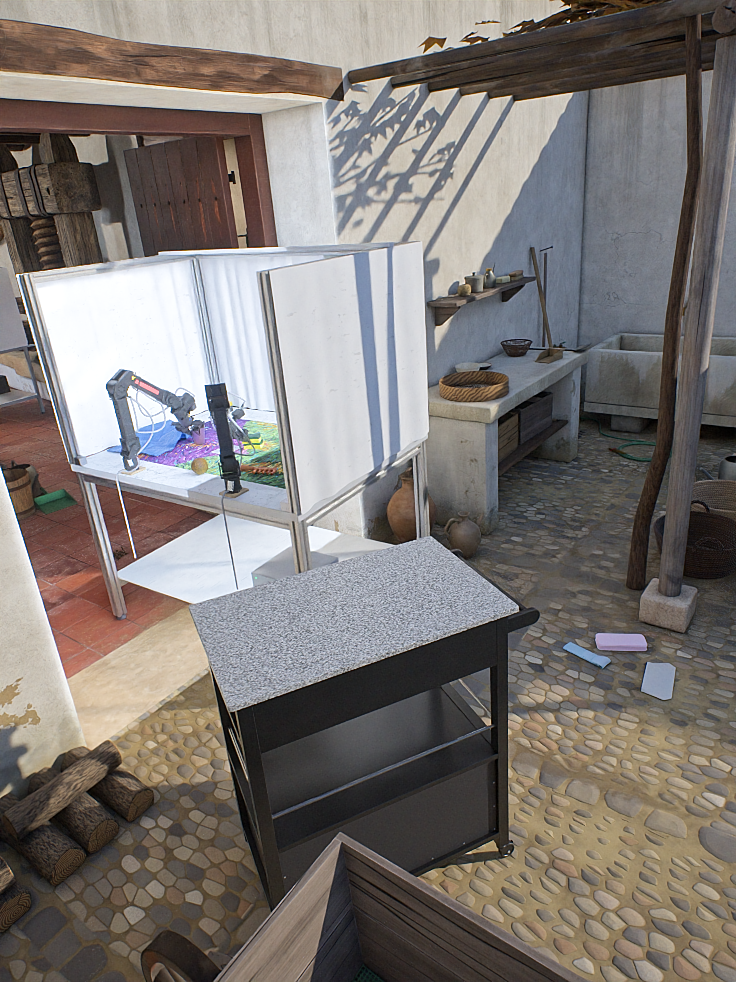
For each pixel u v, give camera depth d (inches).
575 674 112.79
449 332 170.11
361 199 134.25
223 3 101.68
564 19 111.05
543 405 182.42
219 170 134.28
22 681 94.43
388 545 139.51
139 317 134.68
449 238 162.45
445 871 82.24
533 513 168.81
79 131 104.31
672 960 71.37
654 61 131.63
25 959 76.91
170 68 96.29
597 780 92.64
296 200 132.02
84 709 114.58
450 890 80.01
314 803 71.57
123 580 138.30
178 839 89.45
